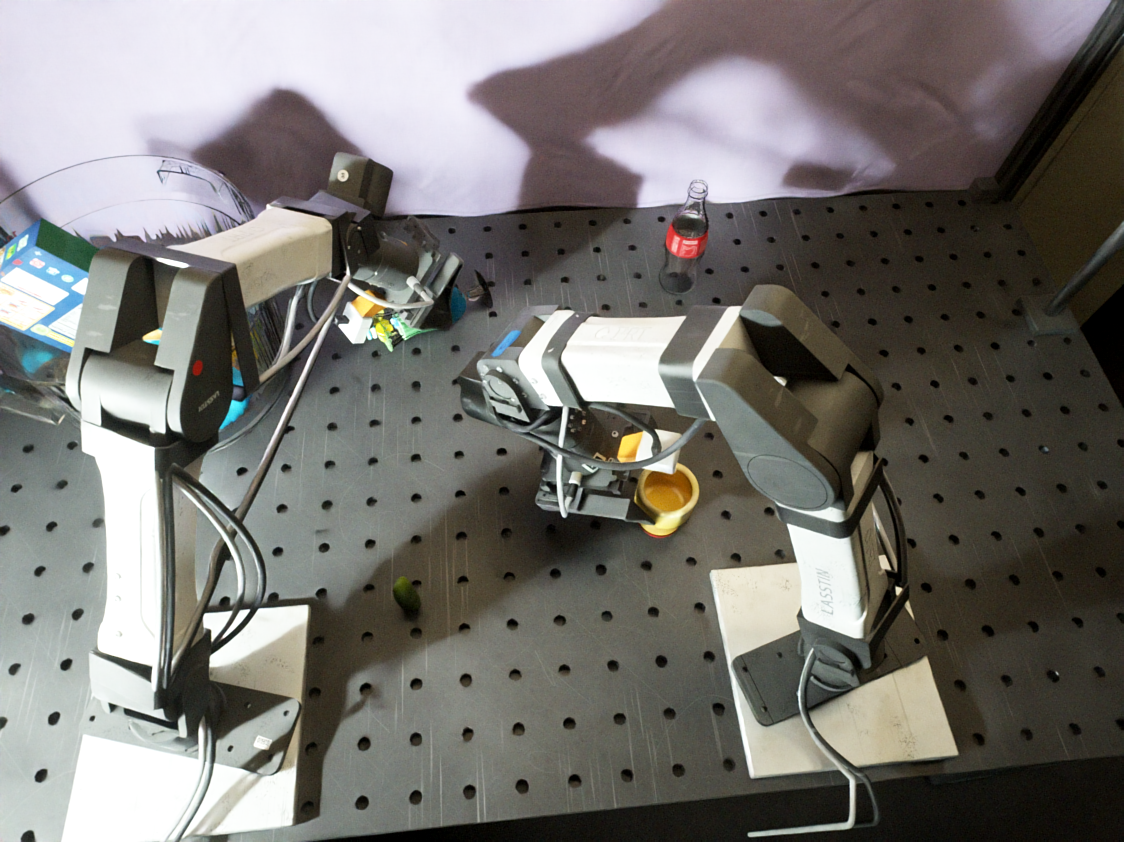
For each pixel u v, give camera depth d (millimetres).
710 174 1080
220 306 539
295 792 708
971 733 757
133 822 692
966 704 771
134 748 723
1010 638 805
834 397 486
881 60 940
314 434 911
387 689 766
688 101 965
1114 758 1430
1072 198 1314
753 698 748
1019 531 867
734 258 1066
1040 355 993
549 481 768
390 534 849
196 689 646
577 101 956
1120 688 782
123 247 540
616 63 909
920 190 1141
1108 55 925
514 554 841
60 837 695
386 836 1340
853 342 997
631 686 773
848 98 986
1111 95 1126
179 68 867
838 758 714
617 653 789
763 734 741
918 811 1378
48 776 720
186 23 820
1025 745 752
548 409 627
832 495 472
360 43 859
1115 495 893
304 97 914
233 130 941
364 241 757
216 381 557
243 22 827
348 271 734
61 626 791
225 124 934
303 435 910
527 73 915
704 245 957
